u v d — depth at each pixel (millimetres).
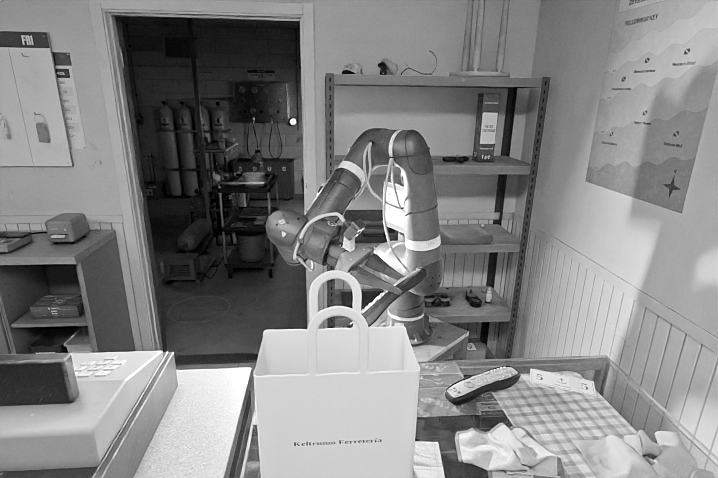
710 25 1332
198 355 2966
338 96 2426
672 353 1497
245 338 3187
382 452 763
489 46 2408
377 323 1760
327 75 2013
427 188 1254
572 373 1215
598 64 1875
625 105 1709
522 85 2099
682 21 1435
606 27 1820
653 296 1579
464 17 2352
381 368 877
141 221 2604
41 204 2478
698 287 1389
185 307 3630
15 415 770
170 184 7244
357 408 731
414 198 1255
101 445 769
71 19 2209
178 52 6909
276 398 712
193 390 1126
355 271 981
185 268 4001
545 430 1006
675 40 1464
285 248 1090
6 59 2224
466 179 2631
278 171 7088
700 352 1385
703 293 1371
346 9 2295
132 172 2504
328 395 718
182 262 3971
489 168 2213
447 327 1738
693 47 1394
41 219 2497
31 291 2456
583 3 1976
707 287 1356
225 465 901
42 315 2347
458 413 1057
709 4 1335
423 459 922
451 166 2194
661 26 1523
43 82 2270
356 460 764
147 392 951
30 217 2489
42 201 2473
